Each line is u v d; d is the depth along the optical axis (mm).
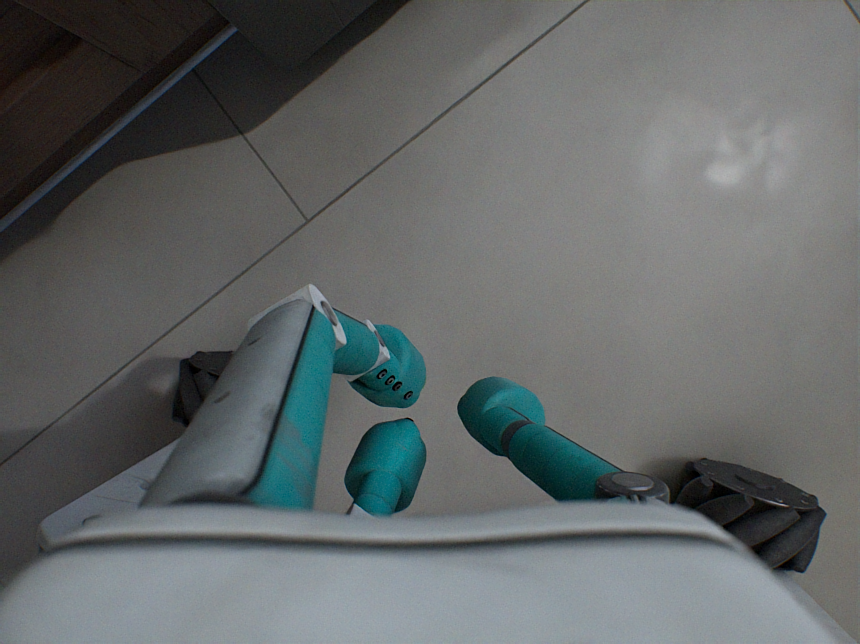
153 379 558
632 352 525
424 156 520
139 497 357
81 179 543
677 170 507
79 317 557
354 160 525
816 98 494
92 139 525
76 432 568
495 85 510
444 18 508
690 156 505
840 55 489
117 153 539
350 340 135
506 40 506
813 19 488
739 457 527
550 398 534
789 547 433
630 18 497
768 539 455
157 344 554
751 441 525
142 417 562
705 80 498
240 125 529
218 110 529
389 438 199
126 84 374
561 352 529
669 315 519
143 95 518
